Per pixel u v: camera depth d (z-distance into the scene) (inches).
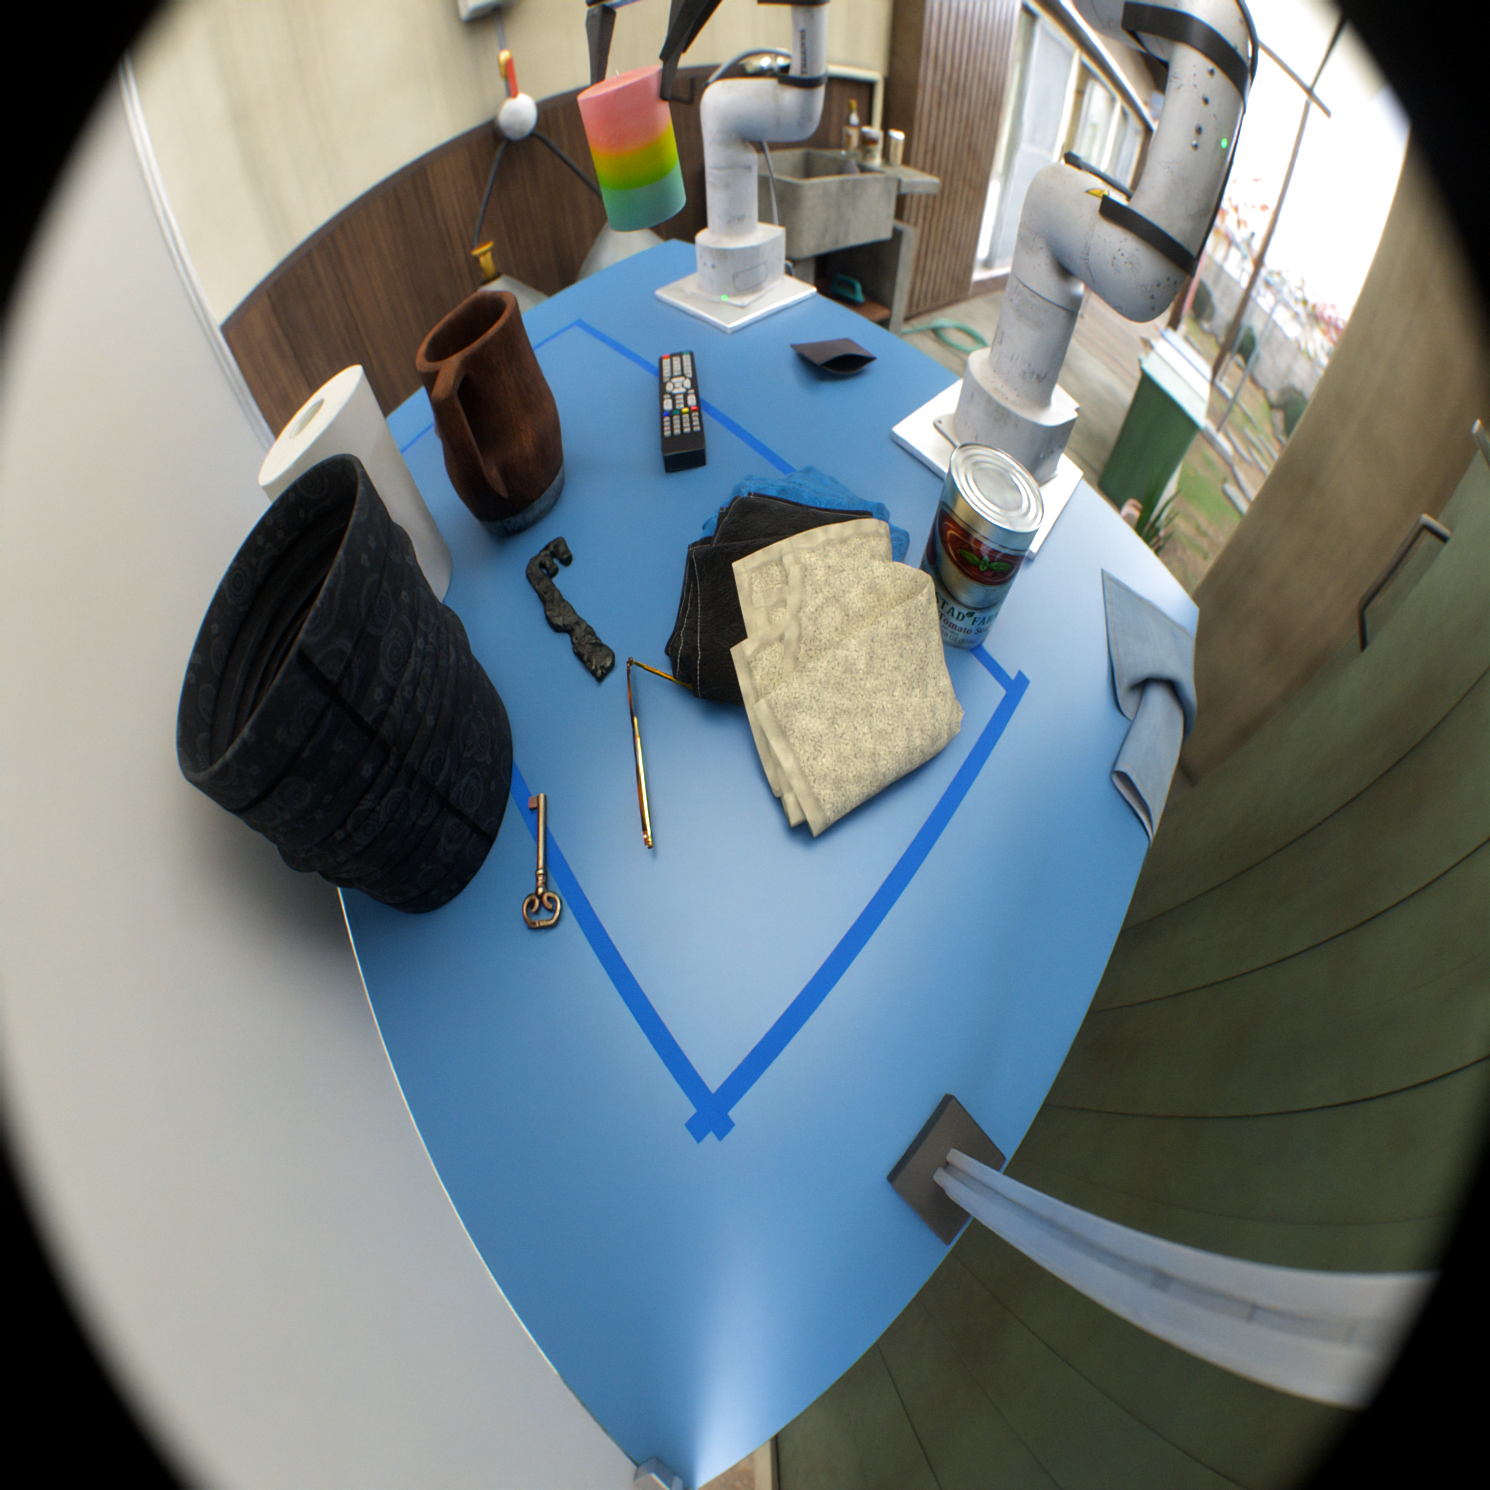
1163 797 12.22
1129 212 6.65
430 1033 10.28
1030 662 14.48
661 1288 8.09
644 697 14.18
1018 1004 10.47
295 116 10.62
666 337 23.19
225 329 16.55
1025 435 15.28
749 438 18.92
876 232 46.80
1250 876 10.12
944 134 51.58
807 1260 8.38
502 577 16.36
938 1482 4.66
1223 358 52.72
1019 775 12.95
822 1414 9.69
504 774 12.75
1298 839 7.97
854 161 44.79
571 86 27.62
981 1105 9.57
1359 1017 2.90
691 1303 7.94
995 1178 6.61
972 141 55.32
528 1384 5.82
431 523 15.12
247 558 7.13
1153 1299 2.07
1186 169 4.45
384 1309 4.32
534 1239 8.37
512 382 13.23
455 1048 10.19
